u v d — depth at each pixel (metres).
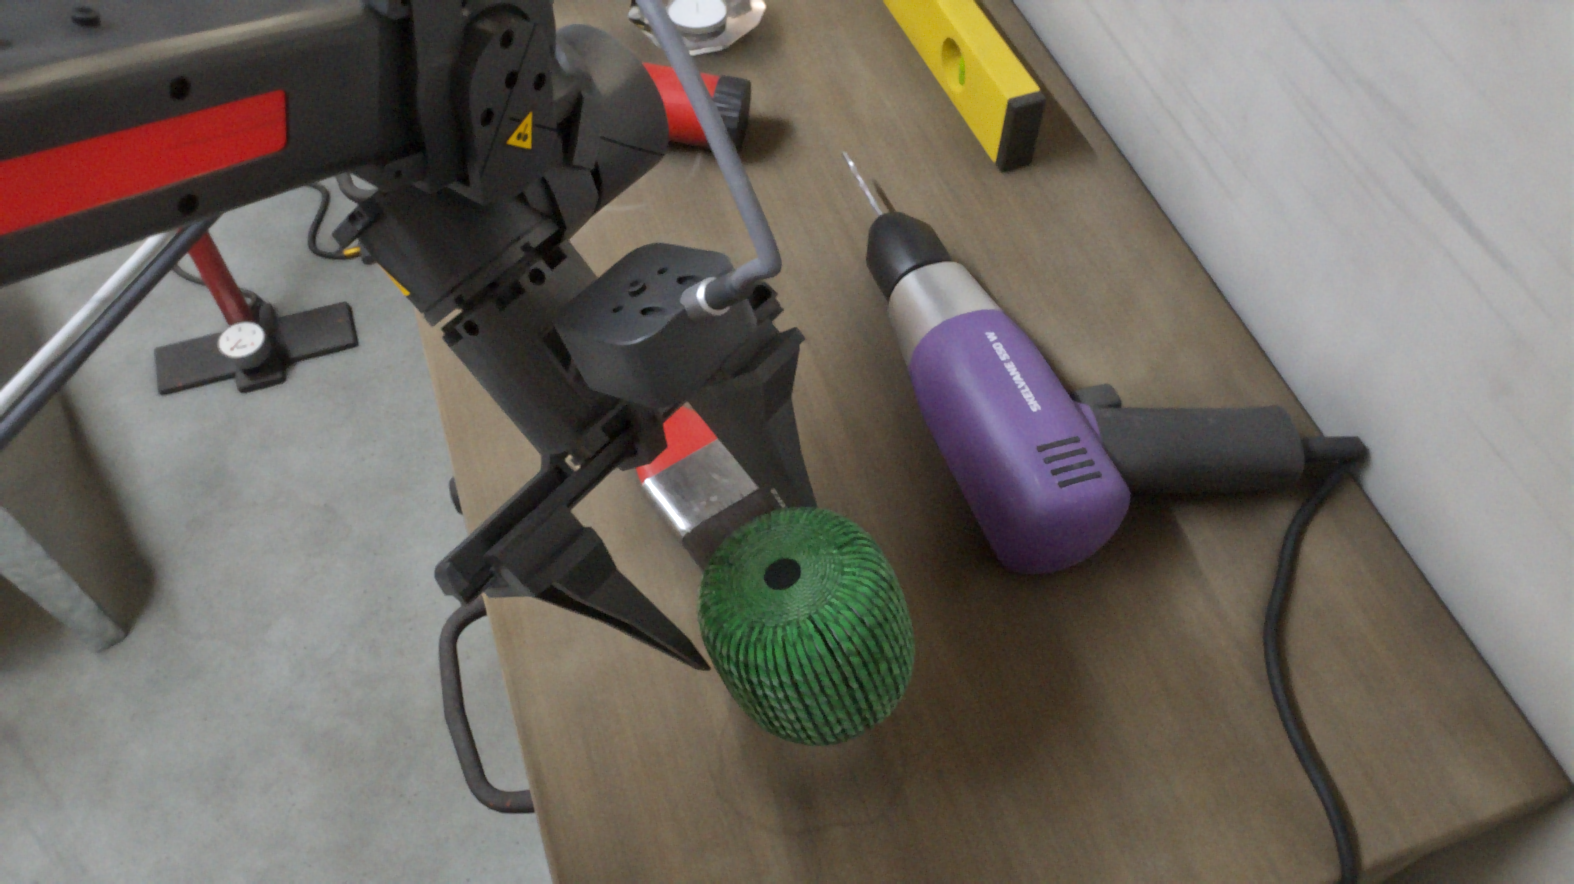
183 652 1.458
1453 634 0.600
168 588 1.504
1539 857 0.602
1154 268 0.729
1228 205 0.699
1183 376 0.685
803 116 0.800
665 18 0.319
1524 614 0.567
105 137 0.281
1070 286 0.721
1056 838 0.544
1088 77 0.808
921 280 0.652
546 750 0.565
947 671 0.587
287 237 1.824
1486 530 0.575
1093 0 0.776
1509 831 0.617
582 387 0.426
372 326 1.732
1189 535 0.629
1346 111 0.588
